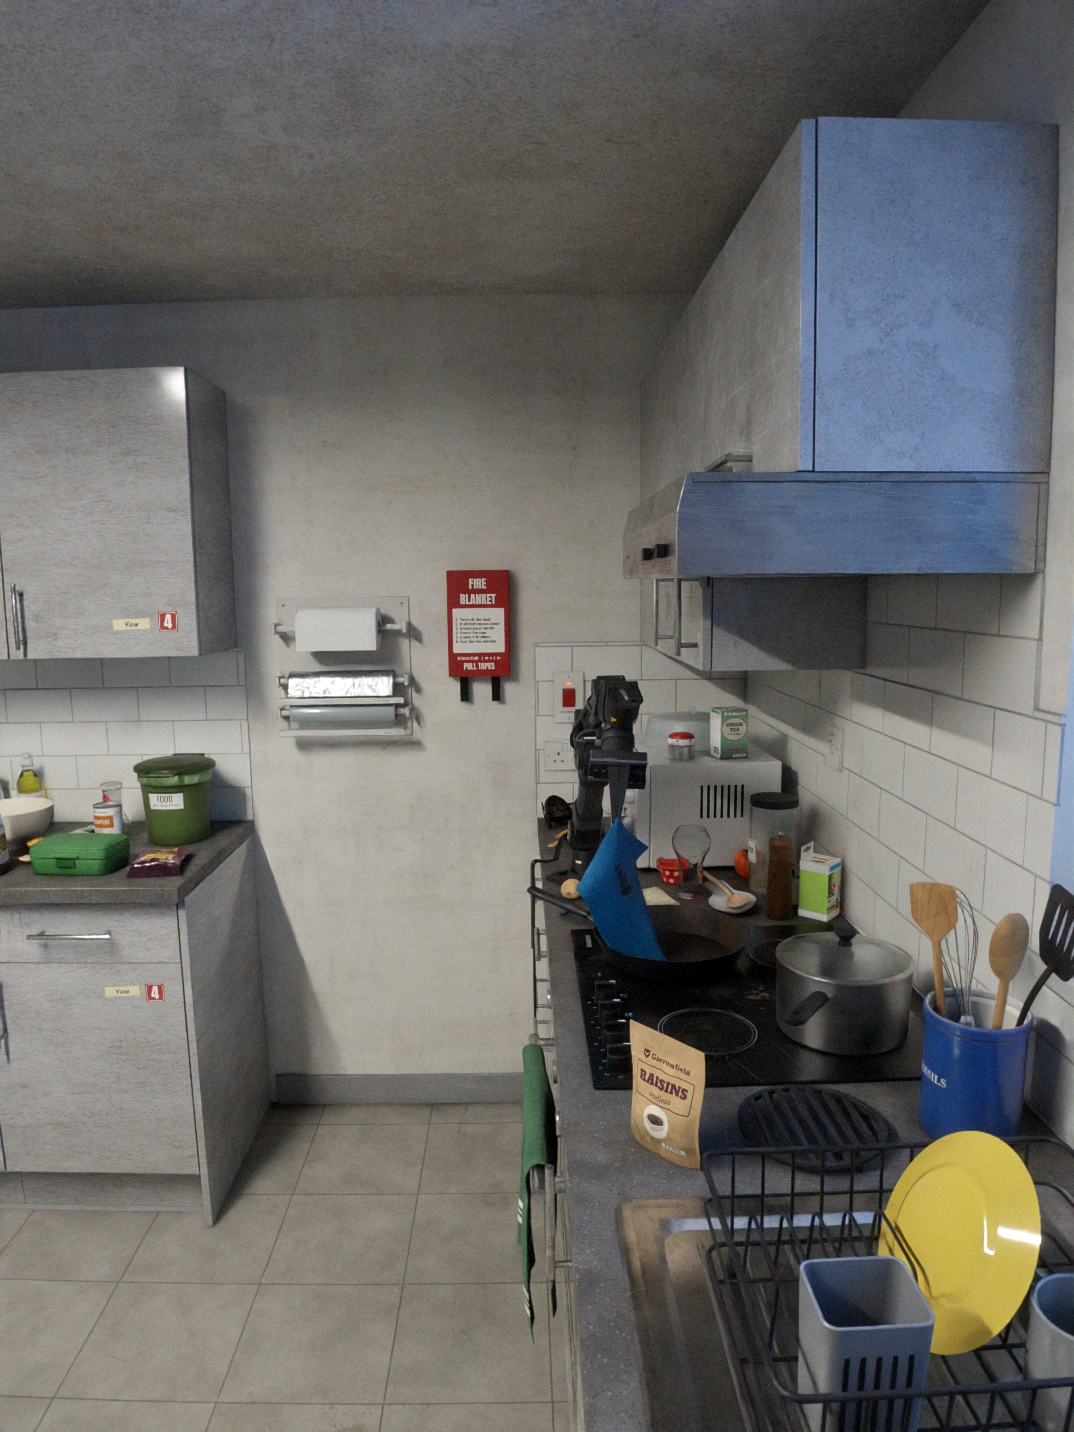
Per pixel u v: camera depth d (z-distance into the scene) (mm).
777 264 1202
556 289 2526
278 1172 2528
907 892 1585
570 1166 1084
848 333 1114
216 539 2511
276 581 2667
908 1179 871
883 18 1273
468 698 2694
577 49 1361
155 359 2579
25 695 2698
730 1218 914
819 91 1480
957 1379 739
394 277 2404
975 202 1093
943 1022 1088
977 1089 1072
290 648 2688
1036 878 1176
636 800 2184
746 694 2716
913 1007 1475
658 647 2320
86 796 2741
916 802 1545
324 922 2808
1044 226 1097
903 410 1127
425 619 2686
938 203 1093
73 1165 2271
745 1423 733
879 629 1697
